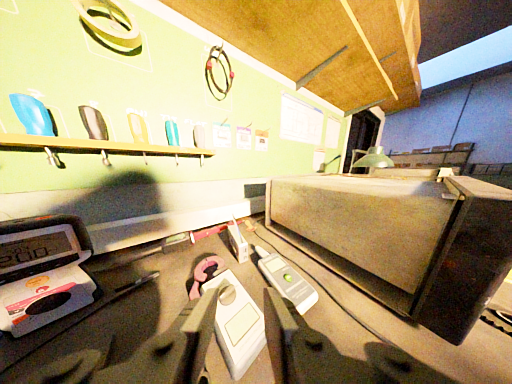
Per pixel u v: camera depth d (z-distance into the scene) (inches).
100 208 13.51
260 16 14.14
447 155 94.62
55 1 9.51
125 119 12.80
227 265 11.61
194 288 8.69
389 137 118.40
